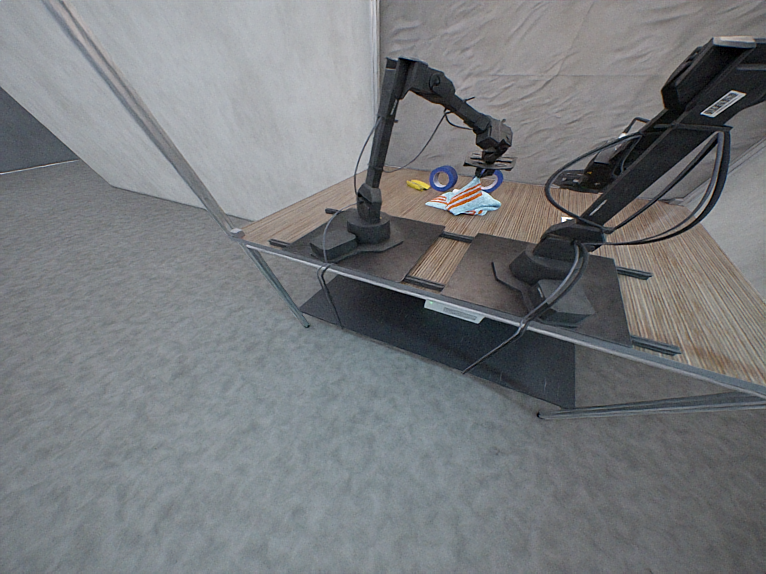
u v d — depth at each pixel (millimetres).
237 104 1445
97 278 1830
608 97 807
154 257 2037
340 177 1592
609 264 618
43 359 1317
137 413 1111
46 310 1586
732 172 813
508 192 1046
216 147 1828
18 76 2078
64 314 1560
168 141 523
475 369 1061
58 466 962
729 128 253
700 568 767
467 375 1252
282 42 1086
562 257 501
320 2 926
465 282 564
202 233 2339
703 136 271
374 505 877
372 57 943
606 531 828
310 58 1094
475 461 976
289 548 798
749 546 803
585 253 389
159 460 977
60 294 1699
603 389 1198
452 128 1062
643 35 683
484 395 1175
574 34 728
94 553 789
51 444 1018
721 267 648
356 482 926
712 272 631
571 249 478
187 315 1555
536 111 907
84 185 3308
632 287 587
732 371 423
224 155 1866
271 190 1992
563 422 1085
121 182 3060
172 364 1296
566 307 440
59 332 1453
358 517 853
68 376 1244
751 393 441
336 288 1454
